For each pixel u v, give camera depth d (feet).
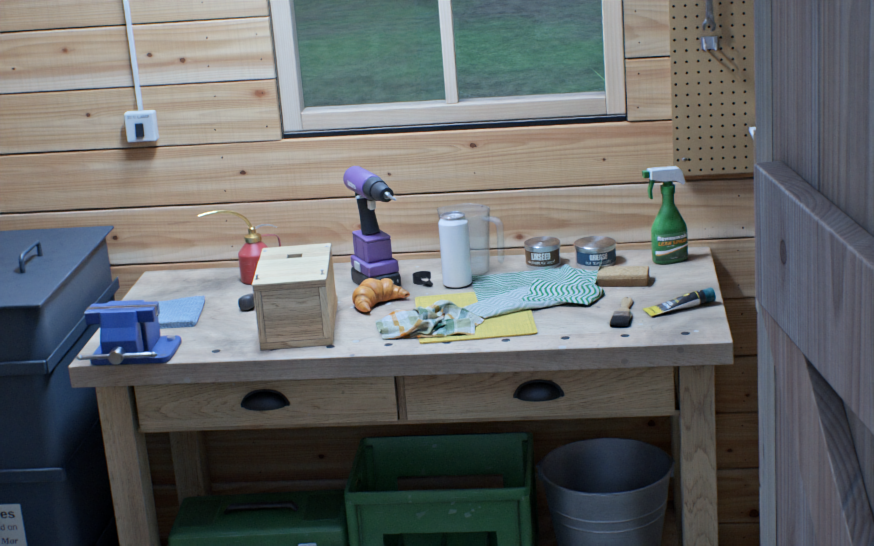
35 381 11.145
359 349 10.808
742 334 12.574
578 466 12.060
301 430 13.189
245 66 12.243
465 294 11.664
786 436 3.413
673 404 10.807
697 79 11.874
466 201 12.429
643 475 11.971
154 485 13.487
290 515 11.831
